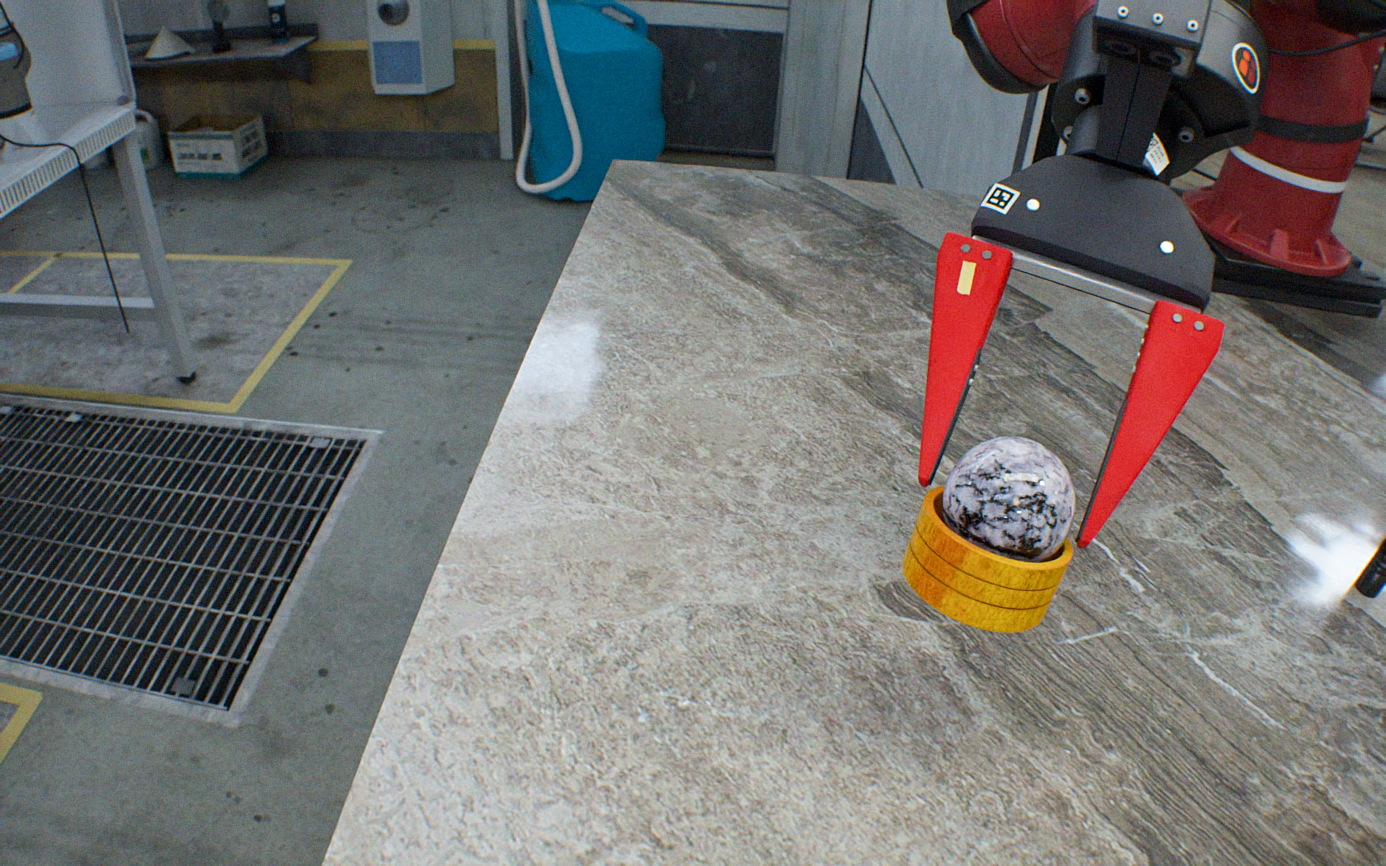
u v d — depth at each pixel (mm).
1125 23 276
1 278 2499
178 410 1965
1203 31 264
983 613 325
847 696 429
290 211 2898
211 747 1261
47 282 2475
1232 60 323
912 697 428
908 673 441
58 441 1847
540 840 360
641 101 2832
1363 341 767
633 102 2825
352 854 346
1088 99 374
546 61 2707
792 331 711
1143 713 416
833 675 439
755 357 677
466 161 3291
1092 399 652
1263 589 488
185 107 3240
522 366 655
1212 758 391
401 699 415
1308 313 807
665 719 415
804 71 3025
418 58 2943
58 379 2046
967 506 327
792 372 663
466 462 1864
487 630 454
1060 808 374
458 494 1782
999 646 455
